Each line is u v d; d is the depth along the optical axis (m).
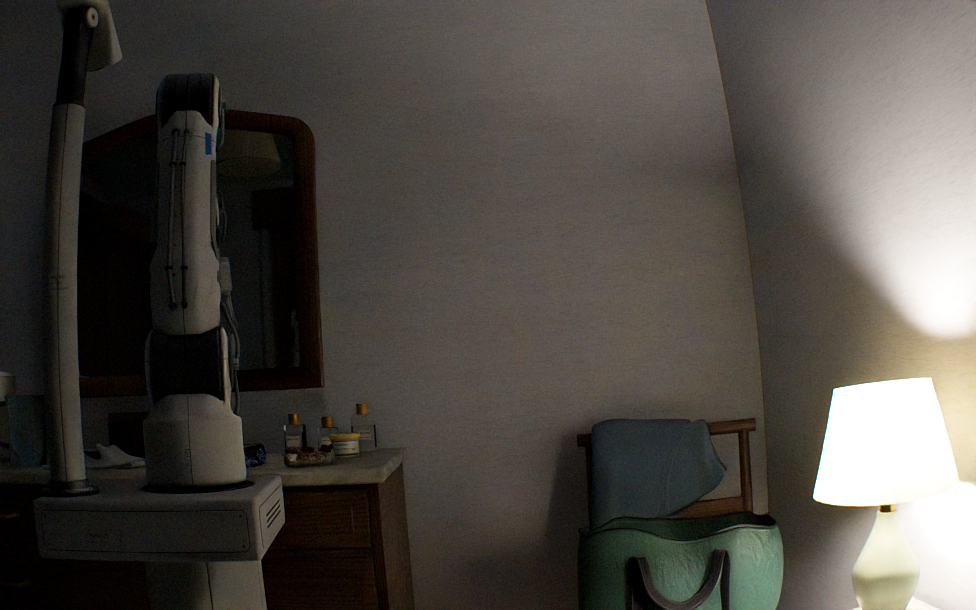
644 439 1.698
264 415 1.863
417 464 1.849
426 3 1.992
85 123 1.960
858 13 1.169
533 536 1.826
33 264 1.912
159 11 2.000
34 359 1.881
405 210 1.922
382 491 1.411
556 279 1.900
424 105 1.955
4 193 1.939
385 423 1.861
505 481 1.843
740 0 1.732
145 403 1.867
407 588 1.668
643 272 1.902
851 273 1.340
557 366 1.875
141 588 1.328
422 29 1.982
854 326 1.340
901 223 1.134
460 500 1.838
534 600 1.806
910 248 1.111
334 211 1.923
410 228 1.917
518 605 1.805
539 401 1.865
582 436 1.752
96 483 1.012
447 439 1.856
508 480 1.843
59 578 1.328
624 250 1.908
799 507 1.624
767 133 1.696
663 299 1.893
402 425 1.860
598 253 1.908
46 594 1.324
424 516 1.833
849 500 0.912
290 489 1.358
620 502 1.676
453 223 1.918
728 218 1.918
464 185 1.929
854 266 1.325
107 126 1.958
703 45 1.976
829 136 1.373
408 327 1.888
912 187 1.085
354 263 1.907
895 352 1.183
